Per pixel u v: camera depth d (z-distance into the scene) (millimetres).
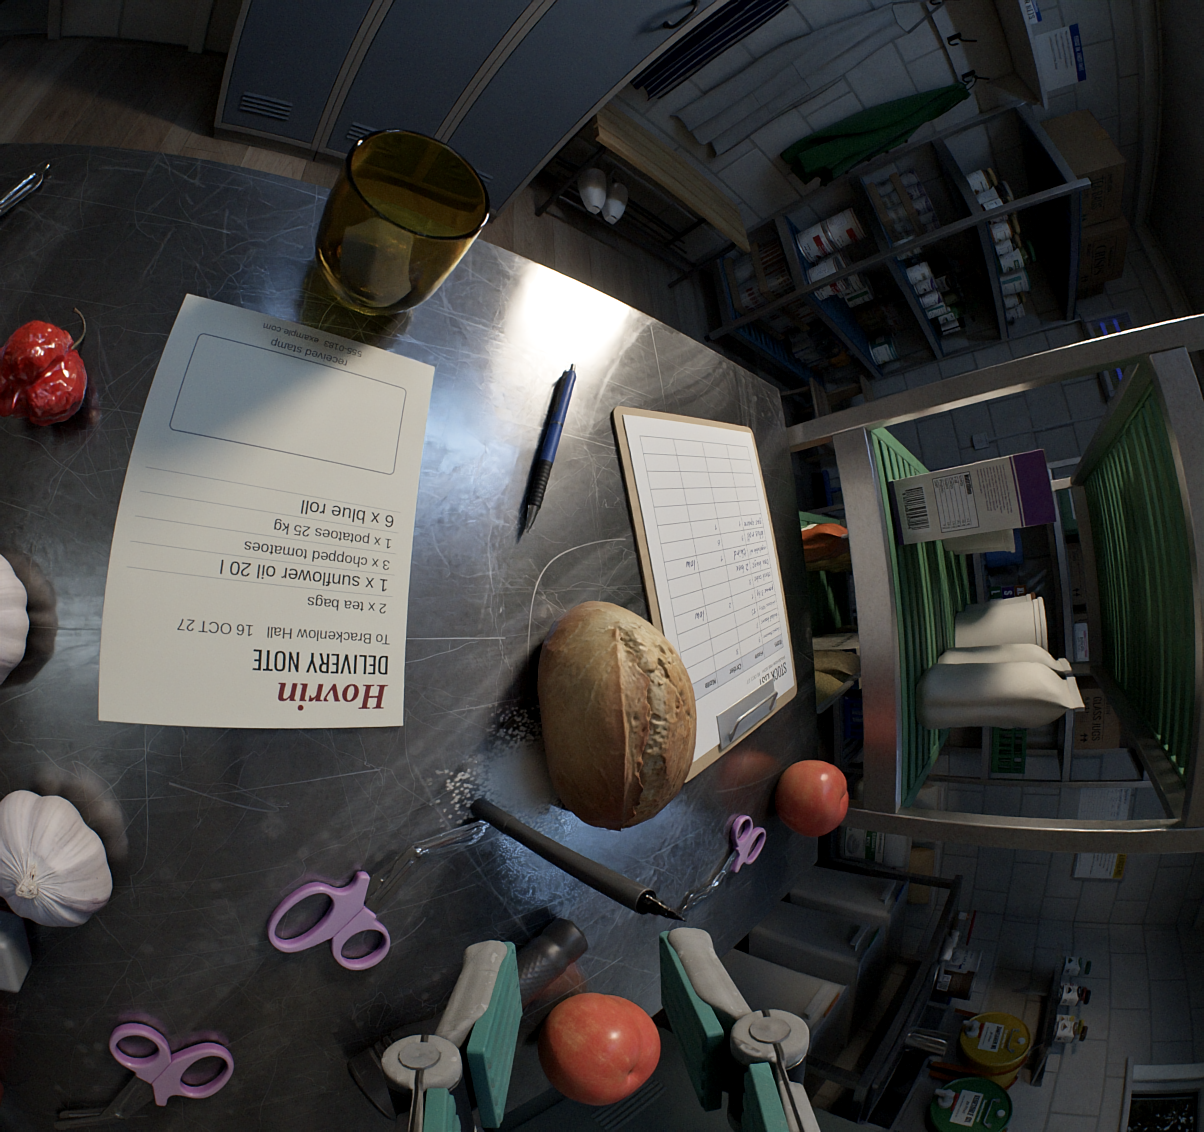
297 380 207
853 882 1877
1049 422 1848
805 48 919
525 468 302
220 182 174
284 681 190
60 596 127
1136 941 1074
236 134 760
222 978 137
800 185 1624
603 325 372
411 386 251
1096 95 696
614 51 760
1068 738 1449
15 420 112
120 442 149
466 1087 56
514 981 92
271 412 198
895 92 1062
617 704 233
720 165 1546
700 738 382
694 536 408
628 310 398
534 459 308
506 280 309
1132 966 951
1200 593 245
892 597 519
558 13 647
